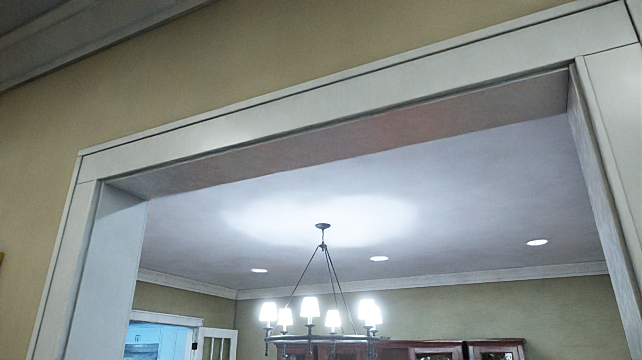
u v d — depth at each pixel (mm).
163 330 8768
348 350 5446
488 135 2169
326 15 975
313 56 947
